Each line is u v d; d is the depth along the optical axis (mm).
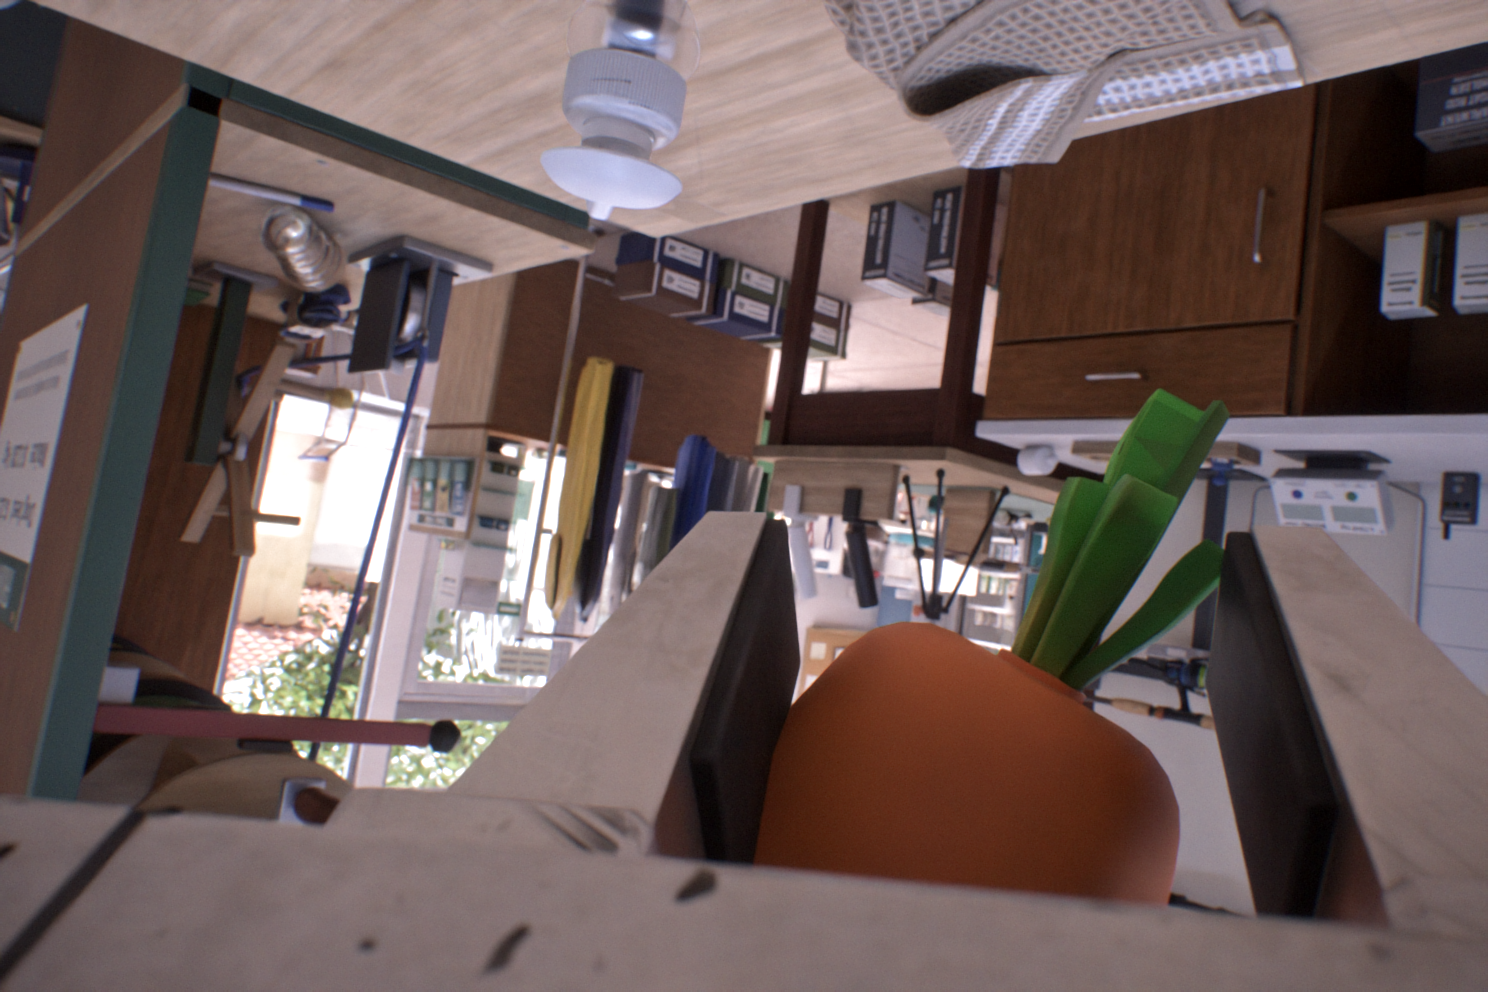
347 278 1383
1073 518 105
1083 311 2028
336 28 628
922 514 6667
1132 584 104
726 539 101
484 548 4380
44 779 796
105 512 820
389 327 1175
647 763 76
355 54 659
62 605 842
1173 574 100
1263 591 89
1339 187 1801
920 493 2852
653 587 95
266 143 909
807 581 2521
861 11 455
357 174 956
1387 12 465
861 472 2375
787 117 659
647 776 75
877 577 8565
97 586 817
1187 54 510
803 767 95
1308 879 73
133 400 832
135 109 1020
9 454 1213
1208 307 1843
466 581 4329
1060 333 2057
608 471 3832
